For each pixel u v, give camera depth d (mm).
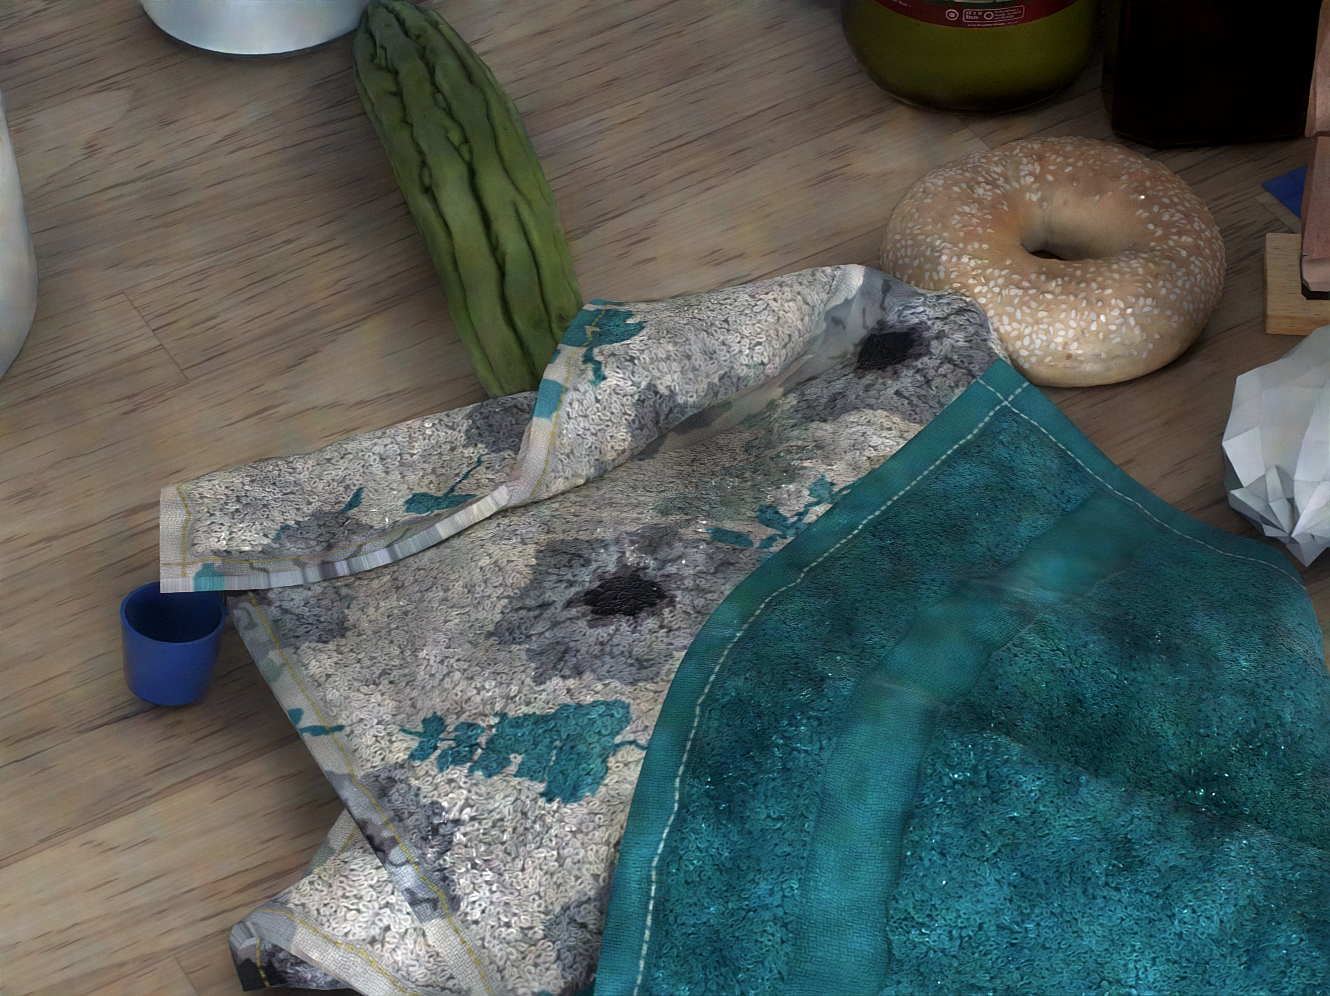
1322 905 653
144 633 774
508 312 821
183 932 722
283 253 887
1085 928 649
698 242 886
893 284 820
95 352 861
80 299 876
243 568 765
